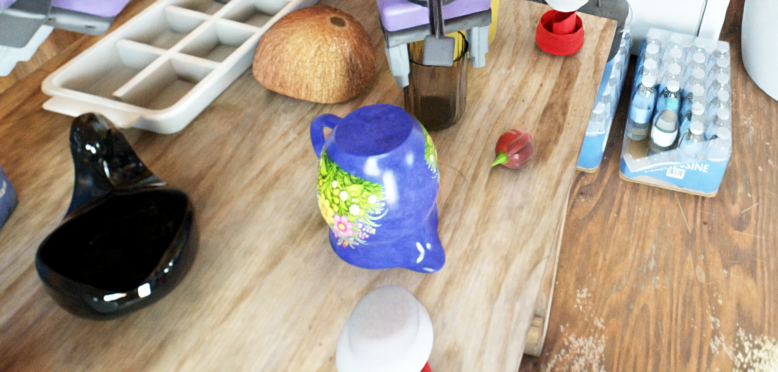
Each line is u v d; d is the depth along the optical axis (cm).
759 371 141.5
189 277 59.7
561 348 139.2
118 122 66.2
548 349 138.7
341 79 74.7
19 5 39.0
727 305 151.4
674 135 173.0
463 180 70.4
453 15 63.0
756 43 200.2
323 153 58.1
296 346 56.3
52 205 63.4
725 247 162.7
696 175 168.9
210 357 55.1
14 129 69.0
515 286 62.4
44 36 45.2
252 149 70.2
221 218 64.1
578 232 160.1
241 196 66.0
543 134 76.7
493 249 64.9
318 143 65.8
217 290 59.1
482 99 79.6
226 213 64.5
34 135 68.8
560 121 78.6
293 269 61.1
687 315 148.3
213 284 59.4
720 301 151.9
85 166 58.6
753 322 149.3
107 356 54.6
